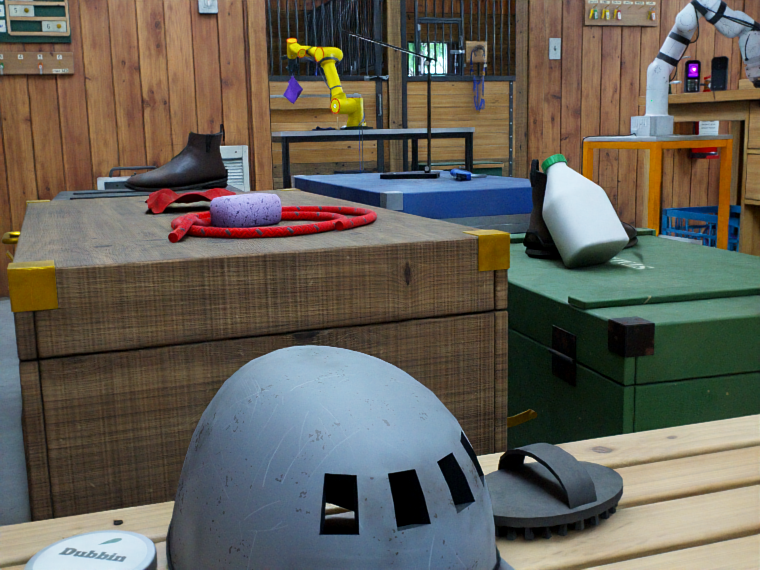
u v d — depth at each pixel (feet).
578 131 16.281
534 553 2.125
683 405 3.641
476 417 3.310
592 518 2.258
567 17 15.831
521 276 4.711
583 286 4.380
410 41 39.445
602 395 3.725
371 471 1.625
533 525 2.168
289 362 1.893
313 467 1.636
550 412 4.229
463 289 3.202
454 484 1.736
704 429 2.954
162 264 2.791
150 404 2.849
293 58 22.715
